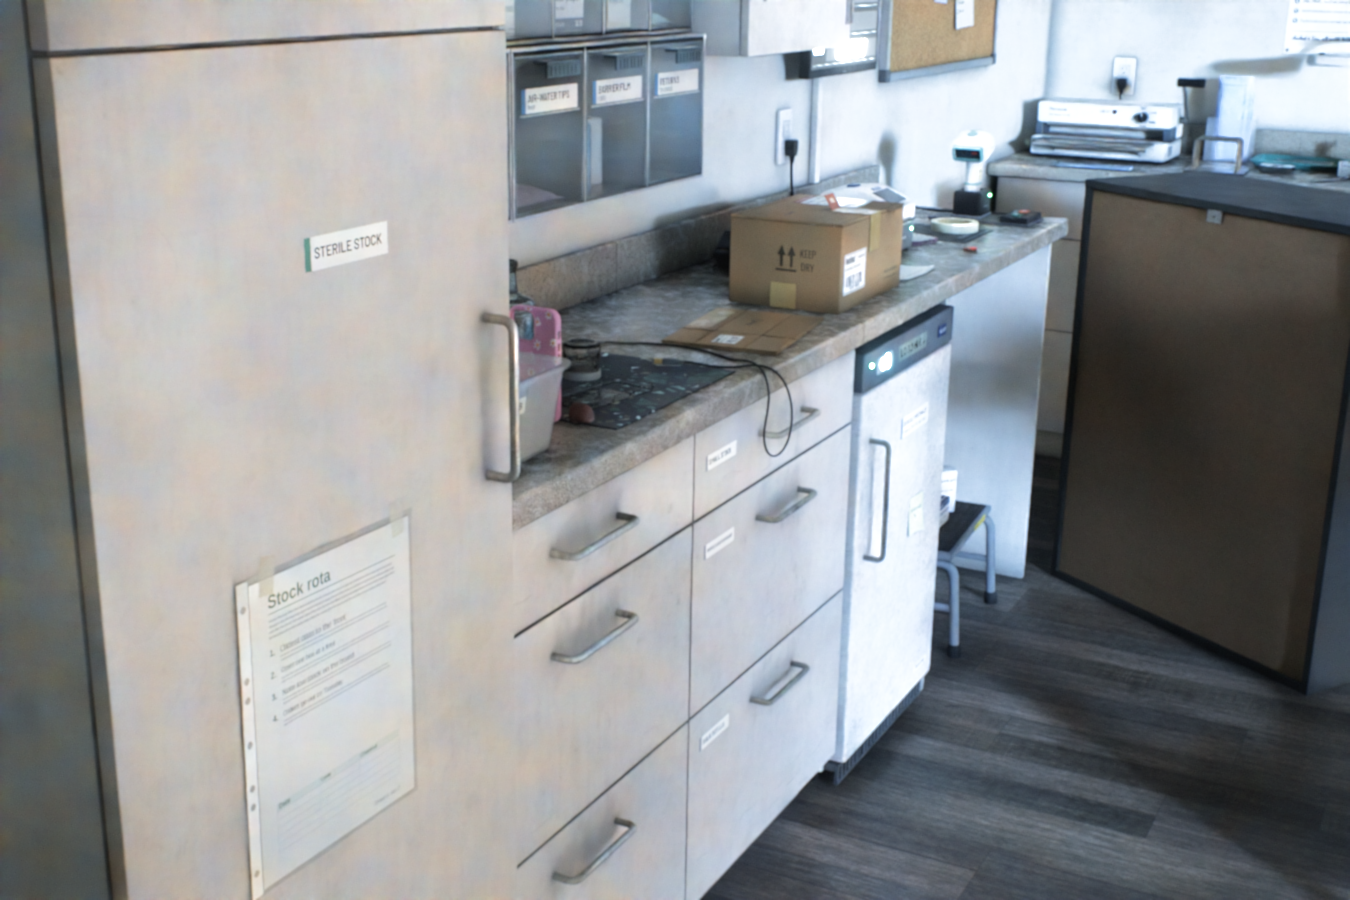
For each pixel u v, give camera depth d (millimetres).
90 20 1107
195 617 1287
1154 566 3853
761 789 2693
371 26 1369
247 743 1362
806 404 2614
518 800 1980
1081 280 3923
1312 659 3476
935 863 2832
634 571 2163
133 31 1142
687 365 2438
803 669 2692
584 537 2028
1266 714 3410
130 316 1179
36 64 1089
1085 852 2874
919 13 4159
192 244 1223
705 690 2429
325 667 1443
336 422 1407
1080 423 4006
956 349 4059
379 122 1398
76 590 1202
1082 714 3397
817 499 2721
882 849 2873
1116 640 3767
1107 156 4957
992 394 4044
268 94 1271
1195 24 5093
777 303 2852
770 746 2700
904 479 3097
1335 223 3278
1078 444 4022
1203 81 4808
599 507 2051
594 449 2030
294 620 1394
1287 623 3531
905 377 3012
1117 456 3911
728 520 2410
